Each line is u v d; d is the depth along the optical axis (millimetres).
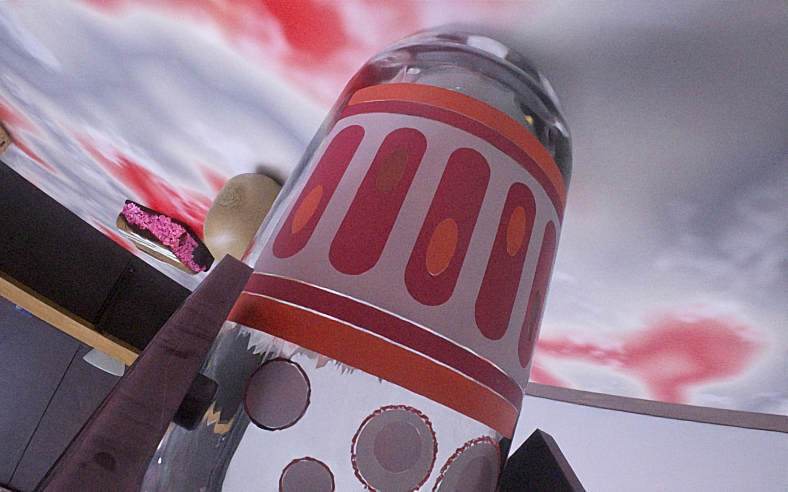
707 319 161
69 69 175
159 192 279
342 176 67
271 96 144
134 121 199
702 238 122
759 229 108
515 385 64
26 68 189
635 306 176
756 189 97
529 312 68
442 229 61
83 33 146
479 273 61
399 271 58
